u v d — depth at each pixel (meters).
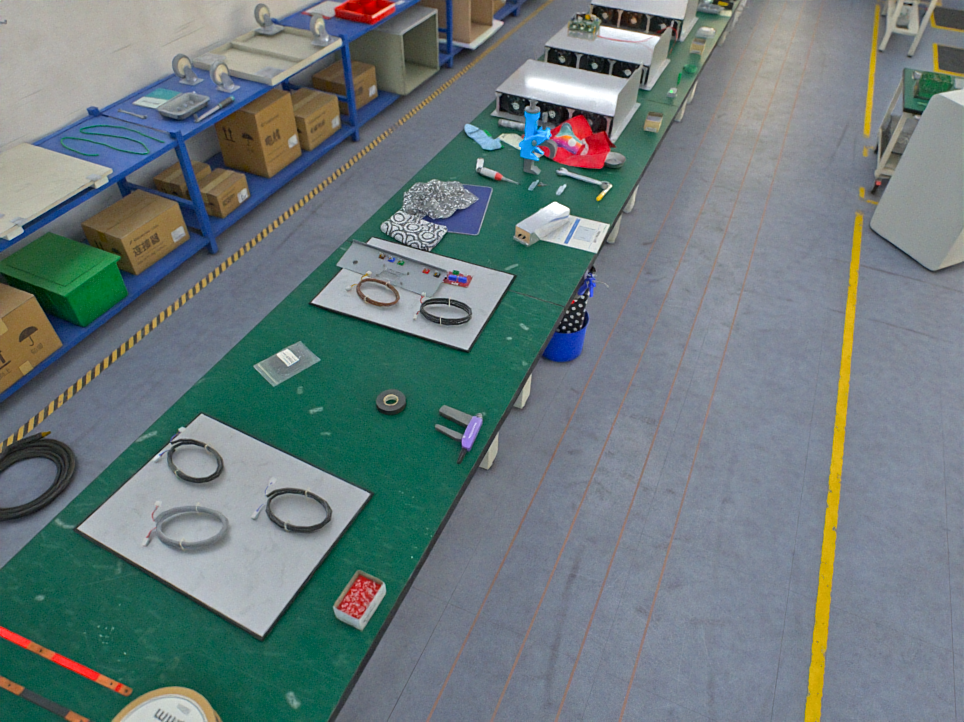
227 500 1.745
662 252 3.978
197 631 1.513
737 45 6.422
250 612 1.538
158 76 3.833
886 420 3.105
